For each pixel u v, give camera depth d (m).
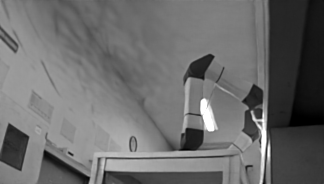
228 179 0.731
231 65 4.756
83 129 4.024
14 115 2.026
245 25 3.946
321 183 0.427
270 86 0.384
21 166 2.041
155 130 6.945
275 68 0.349
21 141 2.272
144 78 5.313
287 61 0.335
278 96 0.404
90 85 4.283
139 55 4.747
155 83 5.425
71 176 3.553
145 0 3.733
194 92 1.131
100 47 4.634
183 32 4.195
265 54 0.383
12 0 2.808
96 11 3.964
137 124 5.915
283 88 0.385
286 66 0.344
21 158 2.074
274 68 0.350
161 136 7.353
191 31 4.162
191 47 4.465
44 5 3.322
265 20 0.315
